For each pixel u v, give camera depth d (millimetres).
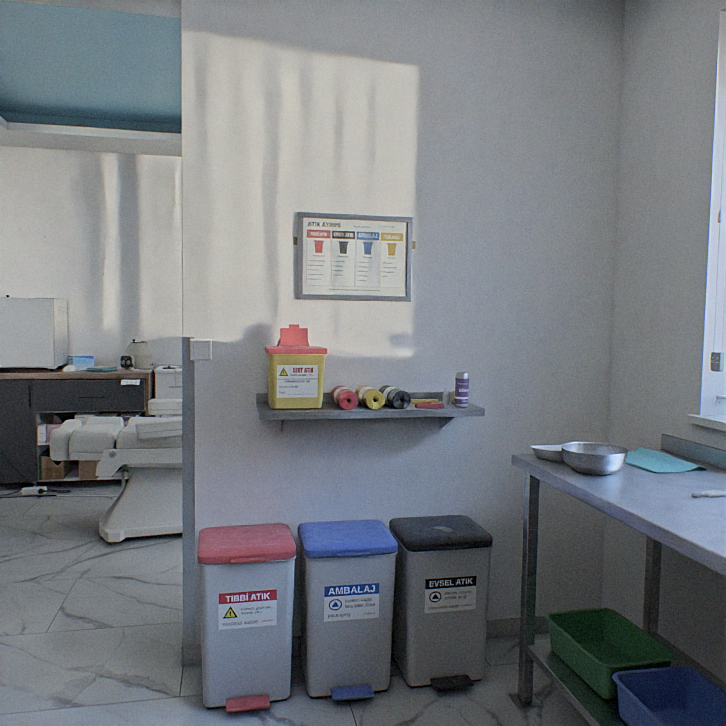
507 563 2850
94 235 5573
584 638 2363
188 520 2560
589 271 2835
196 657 2597
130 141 5194
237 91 2491
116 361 5678
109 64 4049
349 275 2619
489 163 2711
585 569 2929
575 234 2810
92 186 5544
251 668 2312
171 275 5722
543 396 2831
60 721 2225
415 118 2636
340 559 2338
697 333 2353
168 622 2955
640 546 2676
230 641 2287
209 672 2282
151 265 5683
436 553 2414
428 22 2621
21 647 2715
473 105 2681
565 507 2888
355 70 2575
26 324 5079
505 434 2807
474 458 2786
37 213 5472
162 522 4045
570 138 2776
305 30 2526
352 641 2375
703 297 2324
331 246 2597
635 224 2711
